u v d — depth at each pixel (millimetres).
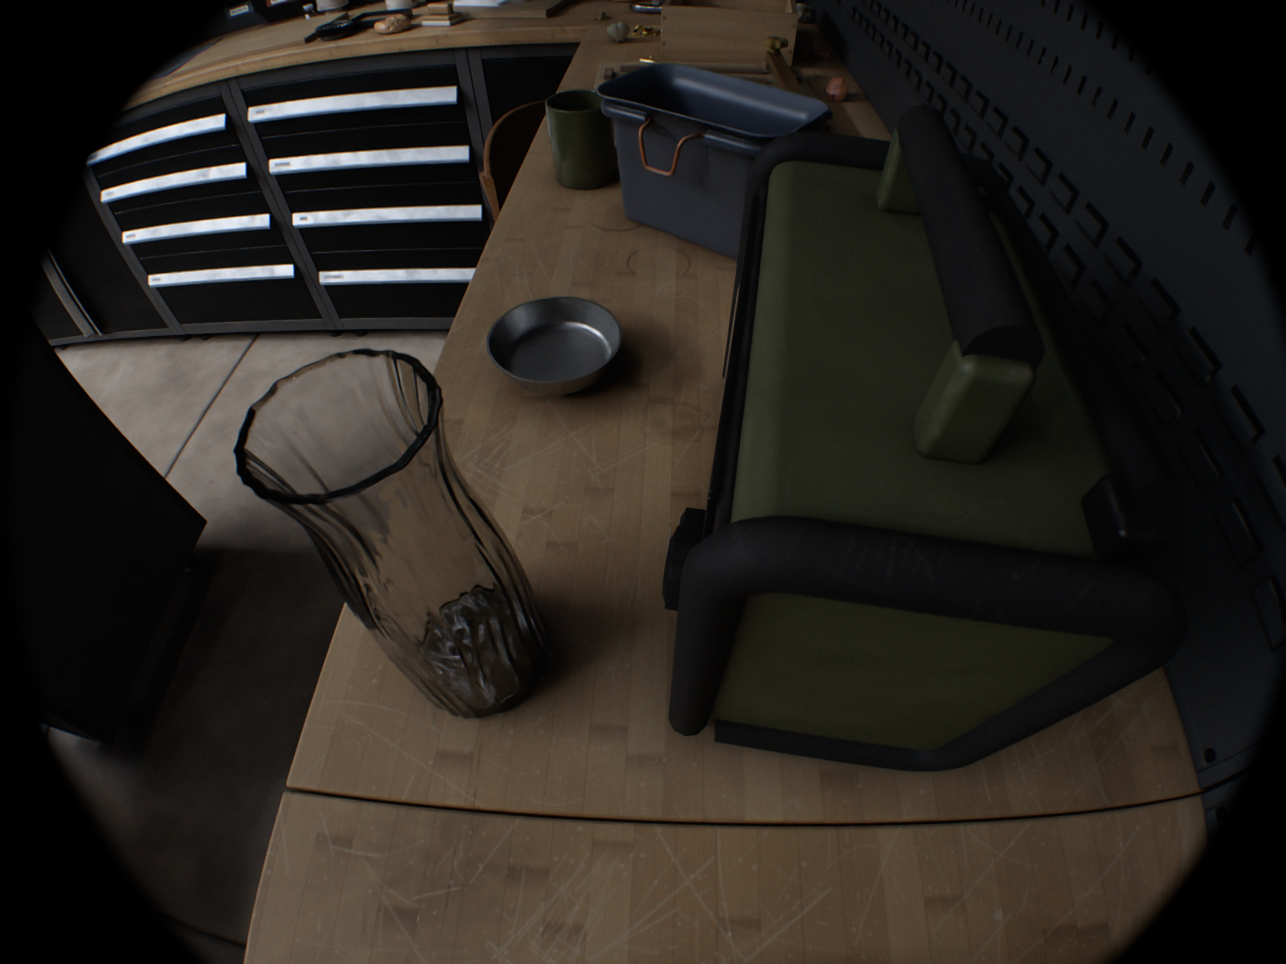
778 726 285
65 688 914
